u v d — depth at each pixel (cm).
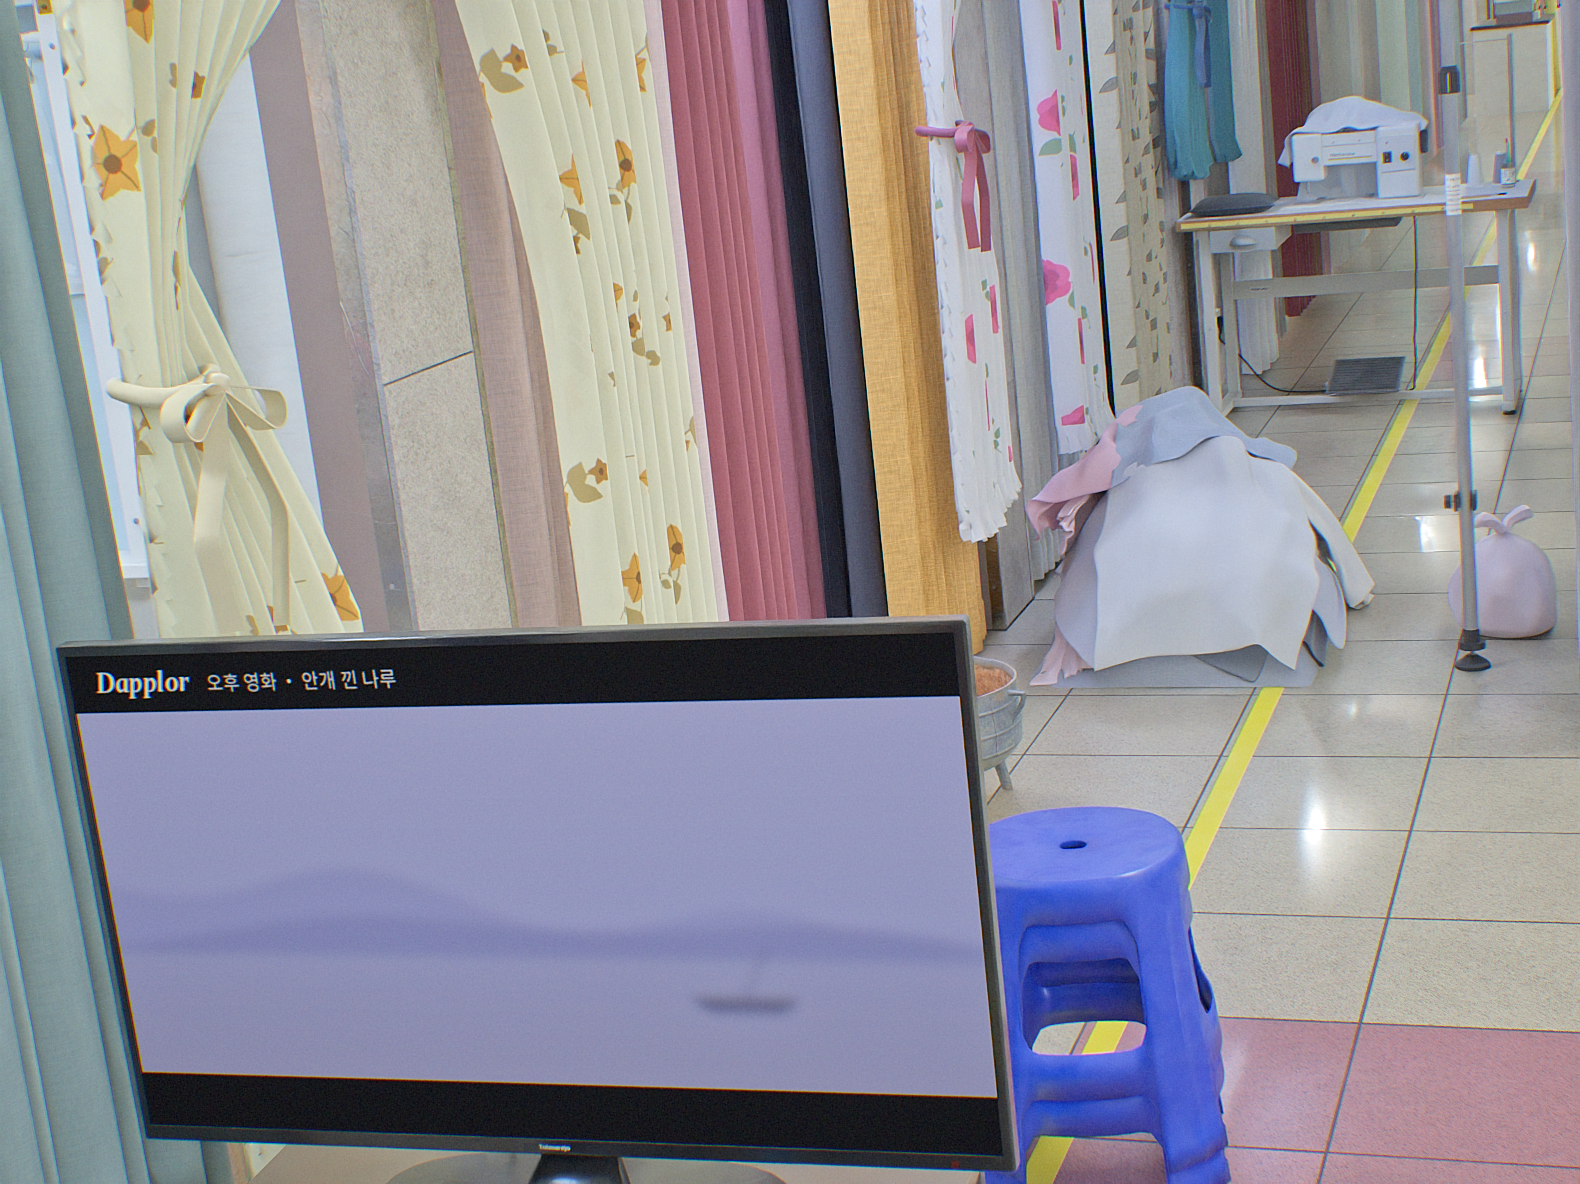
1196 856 469.3
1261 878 455.1
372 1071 252.6
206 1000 256.1
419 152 345.1
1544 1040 377.9
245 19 278.1
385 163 335.9
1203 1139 340.6
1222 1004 403.1
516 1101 248.6
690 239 445.9
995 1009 230.7
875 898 231.3
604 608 371.2
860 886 231.4
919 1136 236.6
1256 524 576.1
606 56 371.8
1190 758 526.4
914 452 571.4
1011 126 658.5
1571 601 612.8
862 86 545.2
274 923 251.2
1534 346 971.7
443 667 237.9
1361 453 810.8
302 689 243.0
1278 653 566.7
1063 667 594.4
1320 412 887.0
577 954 242.1
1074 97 660.8
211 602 265.0
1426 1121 356.6
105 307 346.0
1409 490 750.7
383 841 245.0
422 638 237.6
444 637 236.9
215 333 271.8
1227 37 910.1
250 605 275.5
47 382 264.5
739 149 465.5
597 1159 253.6
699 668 230.2
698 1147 243.9
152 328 261.0
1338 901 440.5
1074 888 332.5
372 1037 251.5
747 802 232.5
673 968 239.4
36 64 347.3
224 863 251.0
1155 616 580.1
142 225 258.4
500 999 246.0
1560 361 934.0
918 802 227.5
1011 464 595.4
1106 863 337.9
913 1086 235.4
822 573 598.5
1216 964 419.1
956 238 554.5
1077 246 664.1
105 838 254.4
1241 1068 379.6
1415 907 434.0
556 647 233.8
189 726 247.9
